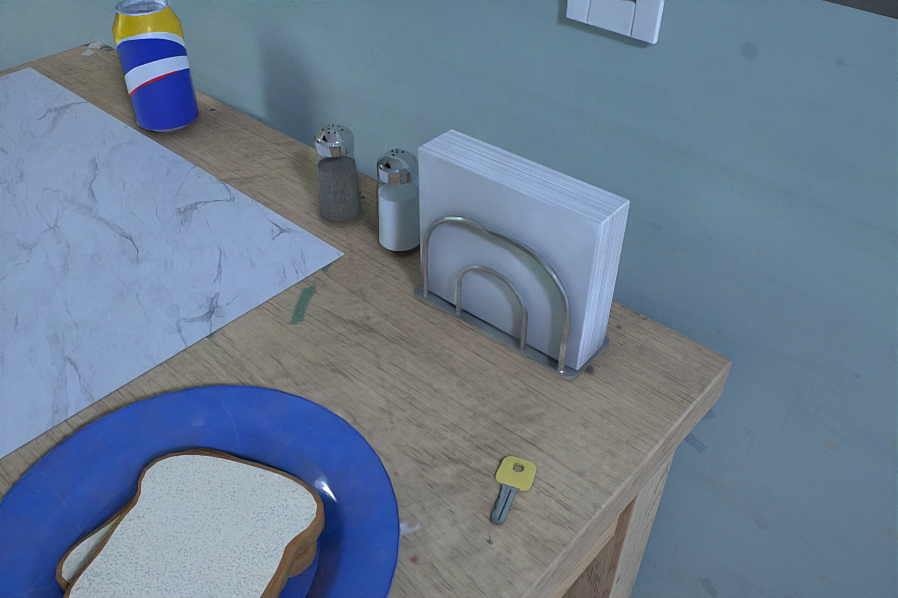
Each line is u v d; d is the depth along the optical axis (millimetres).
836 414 549
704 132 513
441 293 603
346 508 440
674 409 524
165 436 480
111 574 392
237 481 437
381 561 411
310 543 420
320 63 755
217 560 399
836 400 543
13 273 630
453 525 453
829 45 434
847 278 494
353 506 440
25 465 482
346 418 515
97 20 1037
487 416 518
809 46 442
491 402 528
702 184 534
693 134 520
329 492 452
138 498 428
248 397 501
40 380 537
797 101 462
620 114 551
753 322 560
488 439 503
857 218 471
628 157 564
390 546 417
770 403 584
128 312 594
